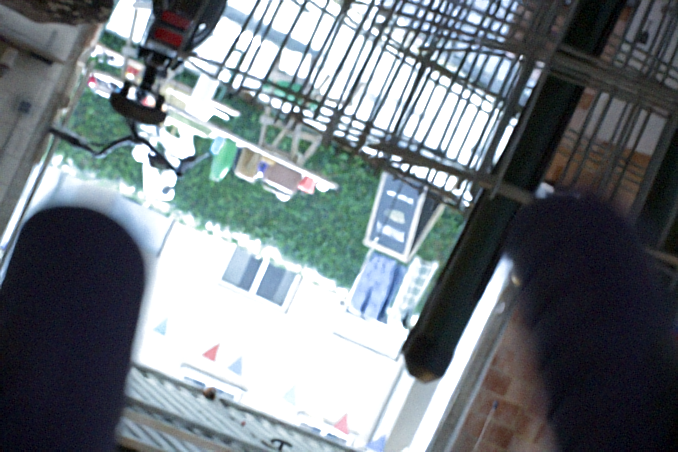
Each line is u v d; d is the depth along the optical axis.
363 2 1.199
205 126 10.131
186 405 6.739
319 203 17.441
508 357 7.933
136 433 5.413
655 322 0.127
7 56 6.526
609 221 0.140
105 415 0.124
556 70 1.217
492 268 1.206
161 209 16.828
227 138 10.322
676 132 1.346
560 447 0.119
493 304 7.925
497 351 7.899
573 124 5.114
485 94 1.552
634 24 4.829
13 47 6.527
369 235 14.455
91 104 16.173
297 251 17.453
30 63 6.656
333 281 17.706
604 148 1.453
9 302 0.131
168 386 7.192
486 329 7.821
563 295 0.132
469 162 1.103
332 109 1.048
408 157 1.131
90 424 0.120
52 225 0.140
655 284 0.133
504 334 7.898
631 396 0.117
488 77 7.963
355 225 17.686
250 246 17.300
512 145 1.009
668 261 1.123
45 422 0.117
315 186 17.385
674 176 1.346
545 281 0.135
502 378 7.941
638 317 0.127
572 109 1.215
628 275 0.132
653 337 0.124
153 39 4.719
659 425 0.114
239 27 10.698
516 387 7.986
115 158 16.361
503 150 1.354
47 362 0.123
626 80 1.042
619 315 0.127
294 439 7.334
